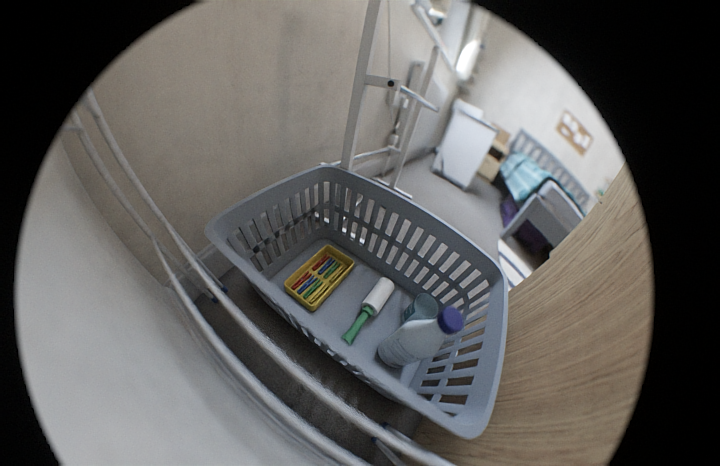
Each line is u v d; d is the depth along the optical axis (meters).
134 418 0.052
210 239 0.262
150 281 0.267
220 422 0.143
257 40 0.121
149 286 0.244
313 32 0.155
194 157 0.245
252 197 0.330
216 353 0.322
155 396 0.086
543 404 0.115
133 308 0.139
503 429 0.154
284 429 0.259
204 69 0.117
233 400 0.228
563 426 0.068
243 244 0.520
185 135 0.196
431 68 0.322
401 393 0.184
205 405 0.147
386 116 0.647
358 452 0.329
